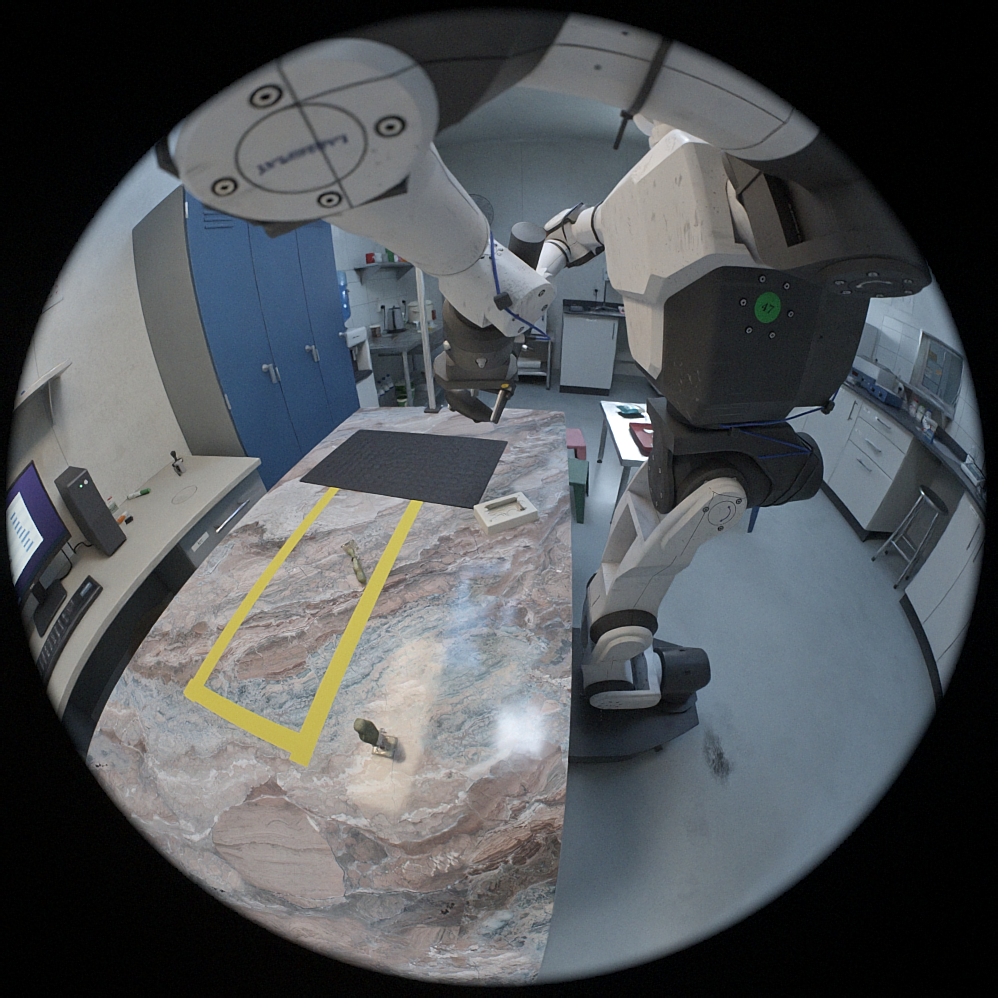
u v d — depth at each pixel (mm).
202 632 488
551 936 396
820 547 1535
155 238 574
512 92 1410
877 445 1348
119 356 713
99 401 667
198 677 412
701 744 855
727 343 248
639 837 641
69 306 389
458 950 144
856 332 209
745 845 509
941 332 732
